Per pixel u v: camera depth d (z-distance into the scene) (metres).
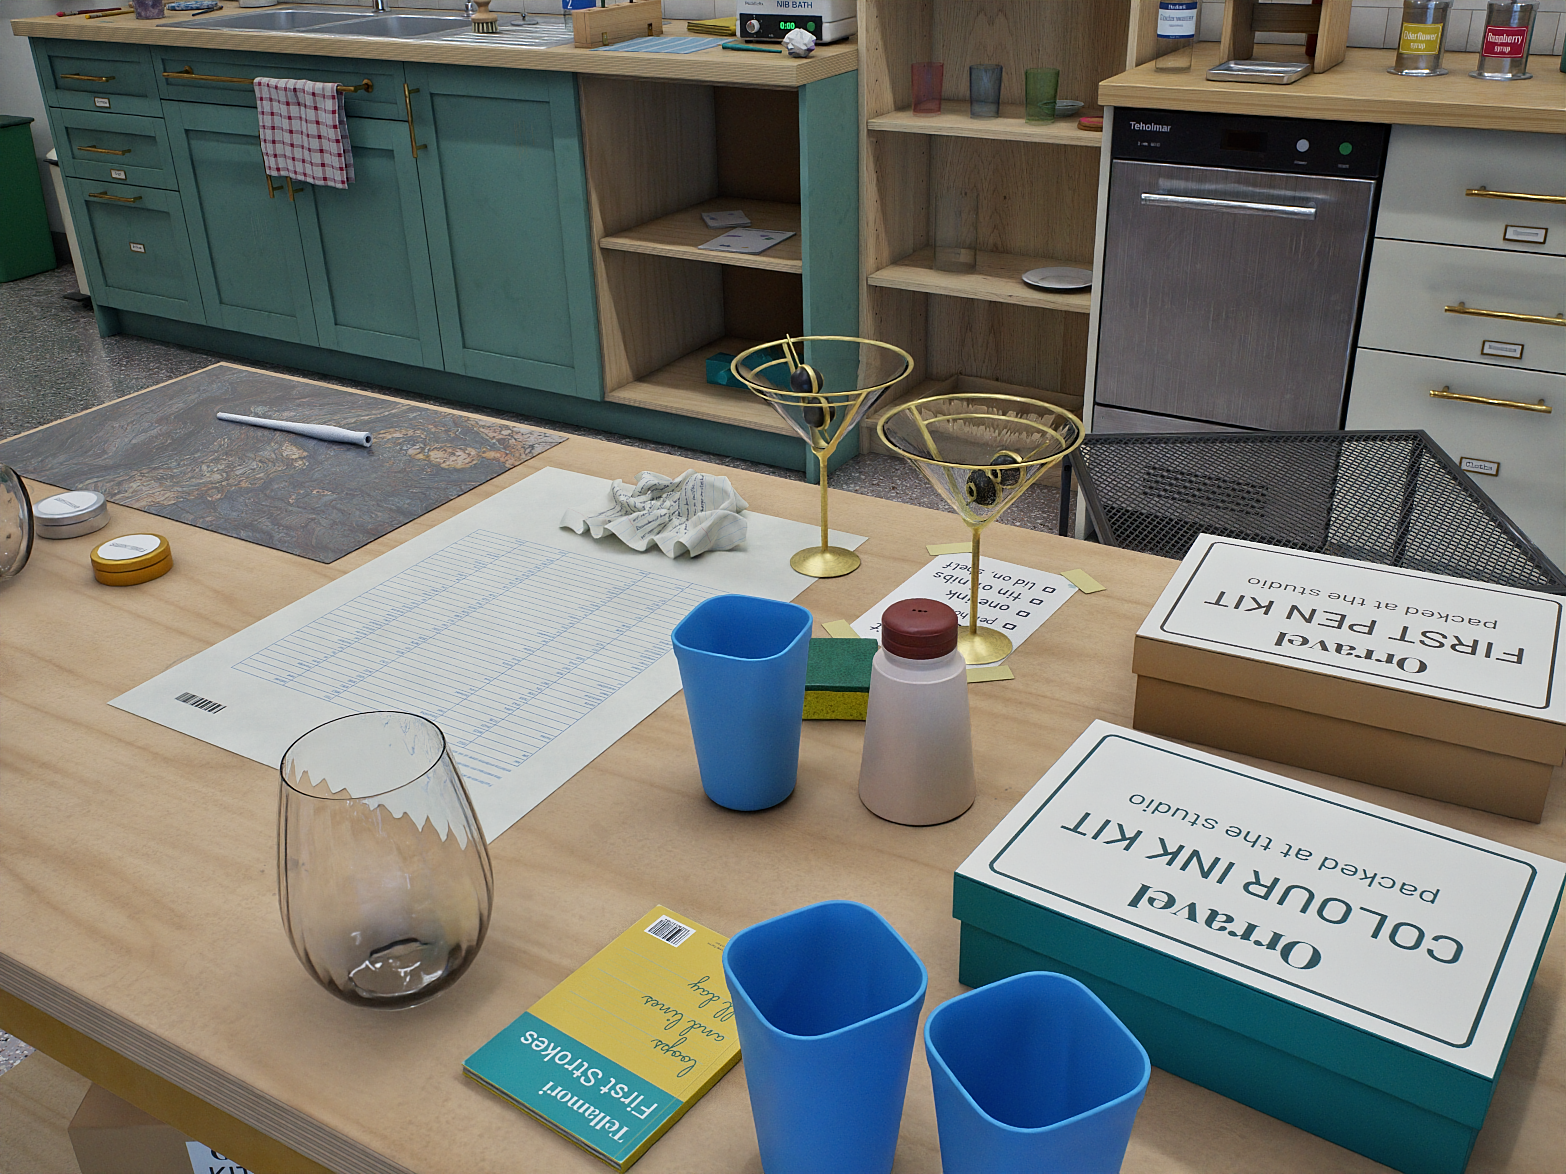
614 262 3.500
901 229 3.424
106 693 0.906
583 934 0.696
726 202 3.741
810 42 2.985
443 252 3.652
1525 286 2.442
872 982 0.560
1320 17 2.608
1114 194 2.726
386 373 4.020
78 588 1.036
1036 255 3.436
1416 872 0.624
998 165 3.396
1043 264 3.377
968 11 3.289
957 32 3.321
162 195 4.108
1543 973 0.656
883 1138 0.538
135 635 0.972
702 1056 0.616
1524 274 2.436
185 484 1.198
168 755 0.842
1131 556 1.039
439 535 1.099
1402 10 2.864
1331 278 2.588
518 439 1.269
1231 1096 0.595
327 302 3.939
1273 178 2.571
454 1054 0.629
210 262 4.117
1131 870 0.630
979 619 0.962
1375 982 0.566
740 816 0.776
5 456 1.264
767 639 0.786
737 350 3.865
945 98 3.397
